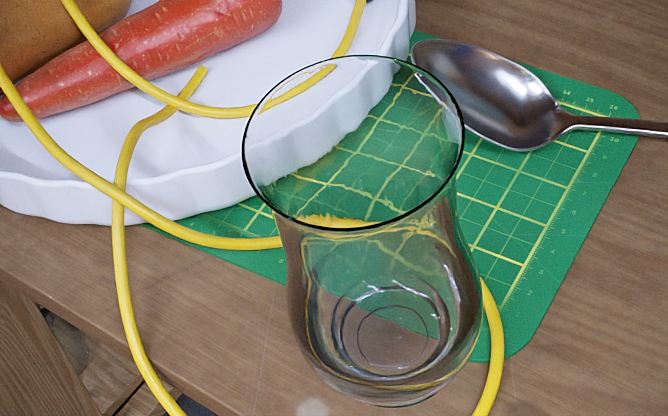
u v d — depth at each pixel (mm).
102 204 491
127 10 584
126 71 534
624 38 573
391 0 583
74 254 512
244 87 559
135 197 489
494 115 534
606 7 589
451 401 450
